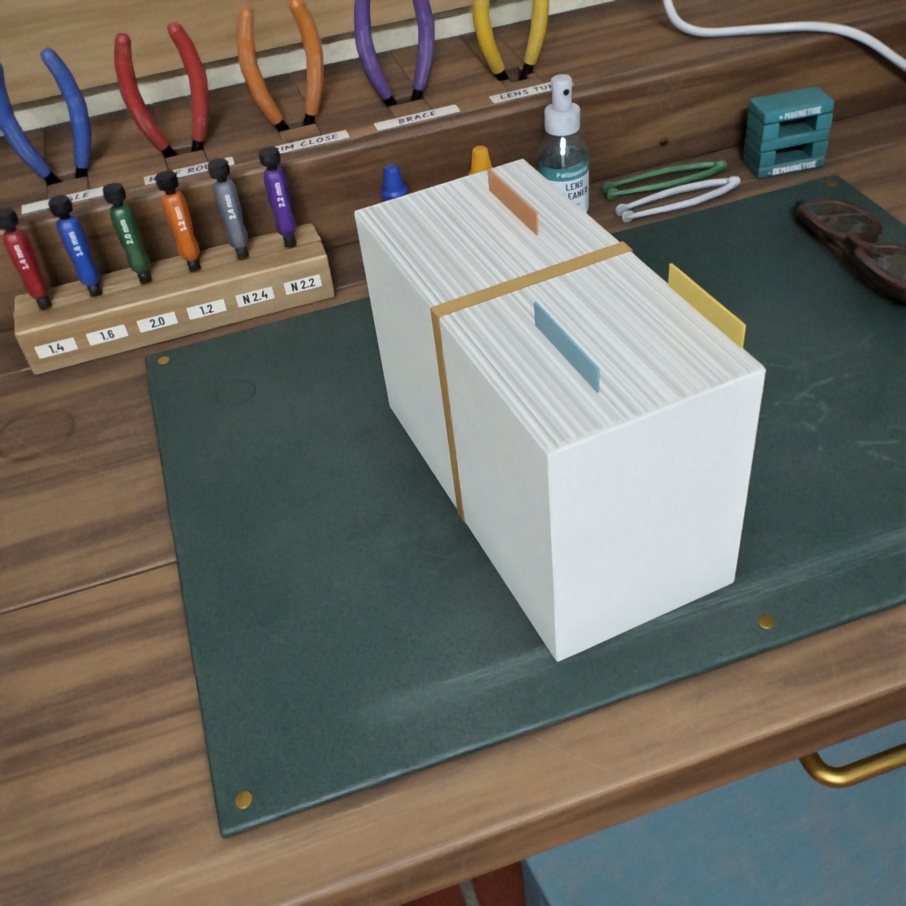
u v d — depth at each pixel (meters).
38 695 0.466
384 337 0.531
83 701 0.461
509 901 1.169
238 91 0.764
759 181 0.737
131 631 0.488
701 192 0.733
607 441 0.367
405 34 0.793
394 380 0.545
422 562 0.496
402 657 0.456
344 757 0.422
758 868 0.724
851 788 0.761
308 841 0.402
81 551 0.530
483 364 0.398
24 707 0.461
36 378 0.644
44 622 0.497
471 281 0.441
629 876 0.729
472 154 0.666
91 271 0.631
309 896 0.386
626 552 0.415
